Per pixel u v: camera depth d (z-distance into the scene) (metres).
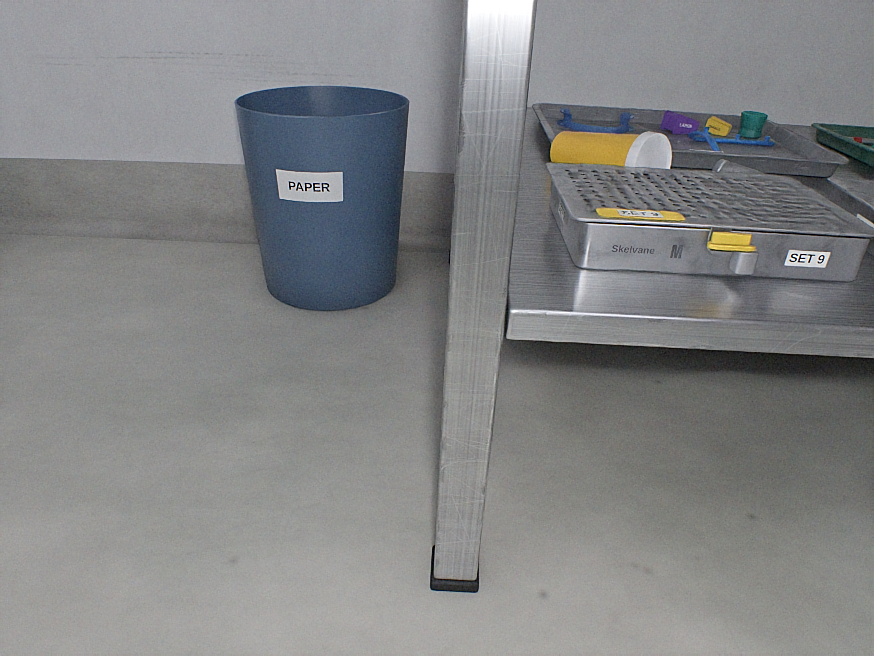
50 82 0.999
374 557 0.521
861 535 0.556
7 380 0.716
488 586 0.500
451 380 0.391
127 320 0.850
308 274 0.861
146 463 0.607
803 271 0.417
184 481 0.589
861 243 0.405
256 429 0.661
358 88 0.940
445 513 0.451
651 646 0.456
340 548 0.528
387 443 0.650
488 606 0.484
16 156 1.066
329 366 0.771
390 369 0.771
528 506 0.579
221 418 0.674
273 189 0.805
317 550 0.525
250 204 1.093
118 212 1.110
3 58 0.981
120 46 0.968
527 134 0.780
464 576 0.486
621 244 0.411
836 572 0.518
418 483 0.600
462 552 0.472
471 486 0.437
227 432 0.654
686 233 0.406
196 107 1.014
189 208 1.101
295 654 0.442
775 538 0.551
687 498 0.594
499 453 0.643
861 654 0.450
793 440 0.675
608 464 0.633
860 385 0.776
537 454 0.643
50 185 1.088
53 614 0.457
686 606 0.488
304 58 0.970
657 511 0.578
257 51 0.966
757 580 0.511
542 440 0.663
